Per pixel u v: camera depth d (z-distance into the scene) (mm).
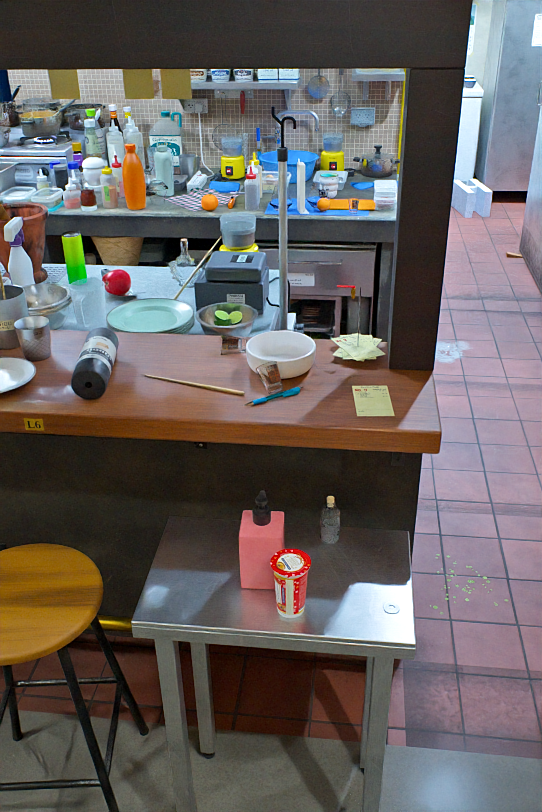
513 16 5505
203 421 1533
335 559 1487
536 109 5795
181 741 1537
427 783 1870
